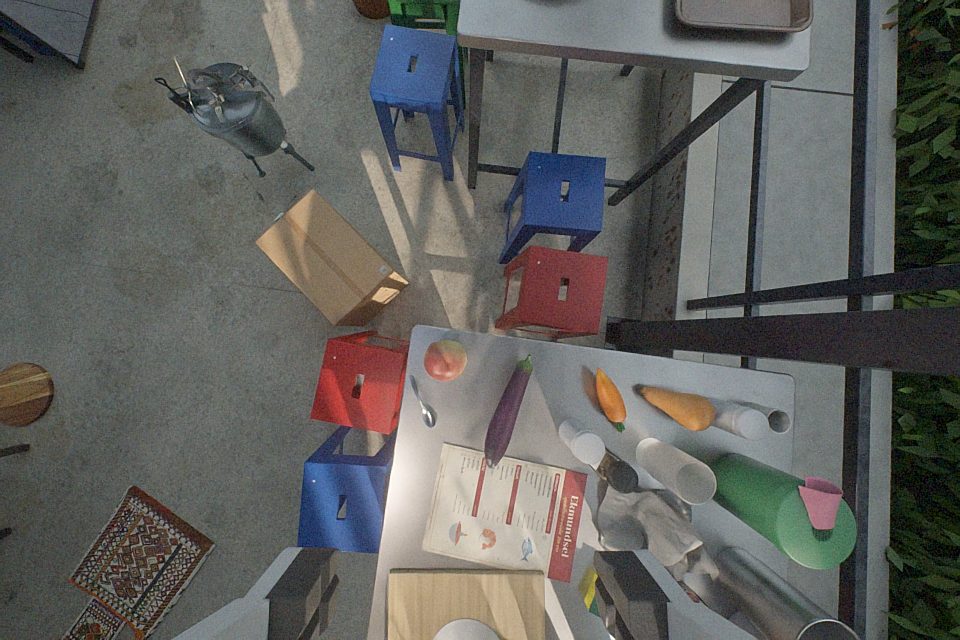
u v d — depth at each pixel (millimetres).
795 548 421
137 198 1403
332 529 839
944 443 1129
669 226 1209
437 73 951
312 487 849
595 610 514
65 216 1401
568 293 885
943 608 1098
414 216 1377
